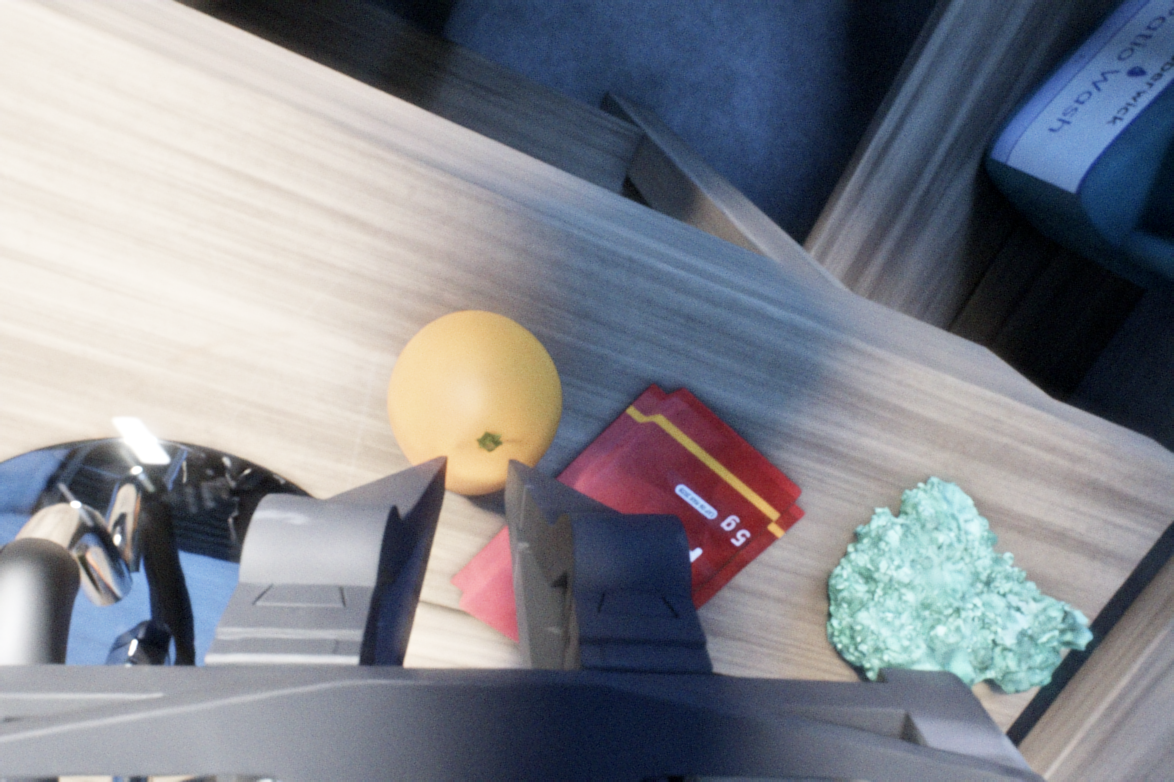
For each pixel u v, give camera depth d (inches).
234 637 5.04
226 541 11.31
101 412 10.79
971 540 12.93
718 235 24.93
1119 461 13.78
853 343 12.13
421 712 4.11
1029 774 4.75
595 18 40.58
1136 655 15.33
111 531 10.95
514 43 40.47
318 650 4.99
